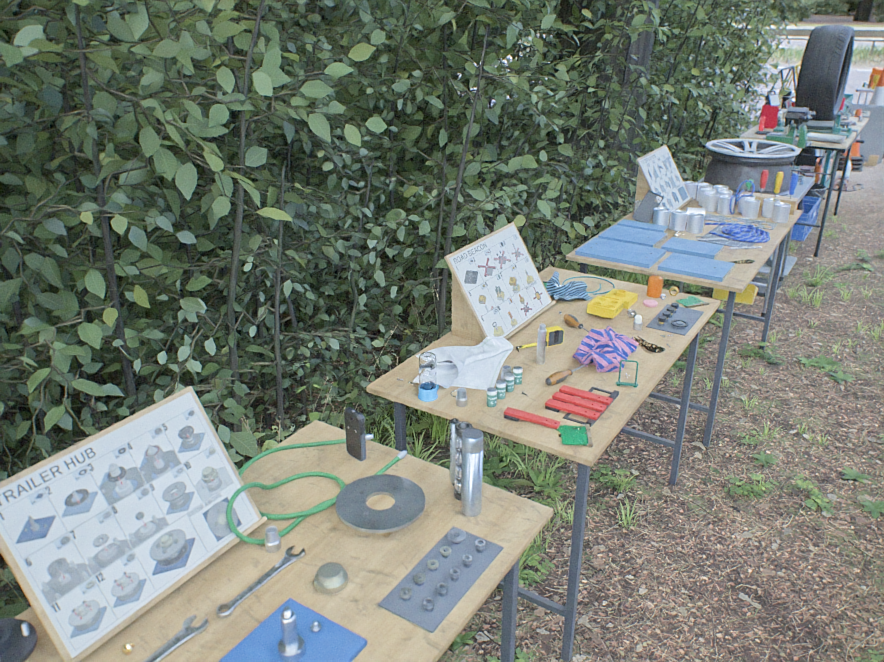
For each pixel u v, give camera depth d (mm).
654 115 5507
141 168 1917
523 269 2561
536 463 2952
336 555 1477
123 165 1966
